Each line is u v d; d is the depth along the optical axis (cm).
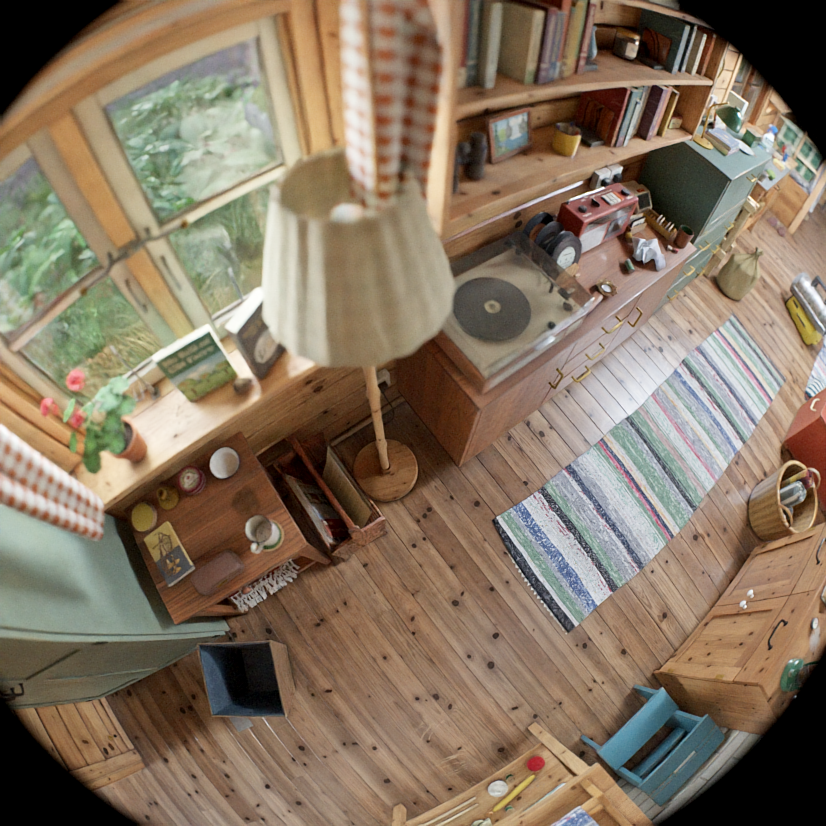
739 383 203.1
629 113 91.1
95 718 122.7
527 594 165.5
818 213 301.8
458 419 142.3
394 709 146.5
